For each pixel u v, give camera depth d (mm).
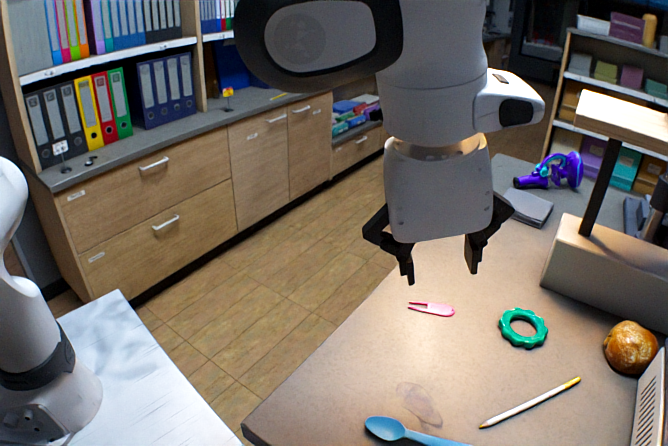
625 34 1836
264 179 2295
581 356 575
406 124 291
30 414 430
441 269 779
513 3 6560
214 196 2011
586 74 1955
